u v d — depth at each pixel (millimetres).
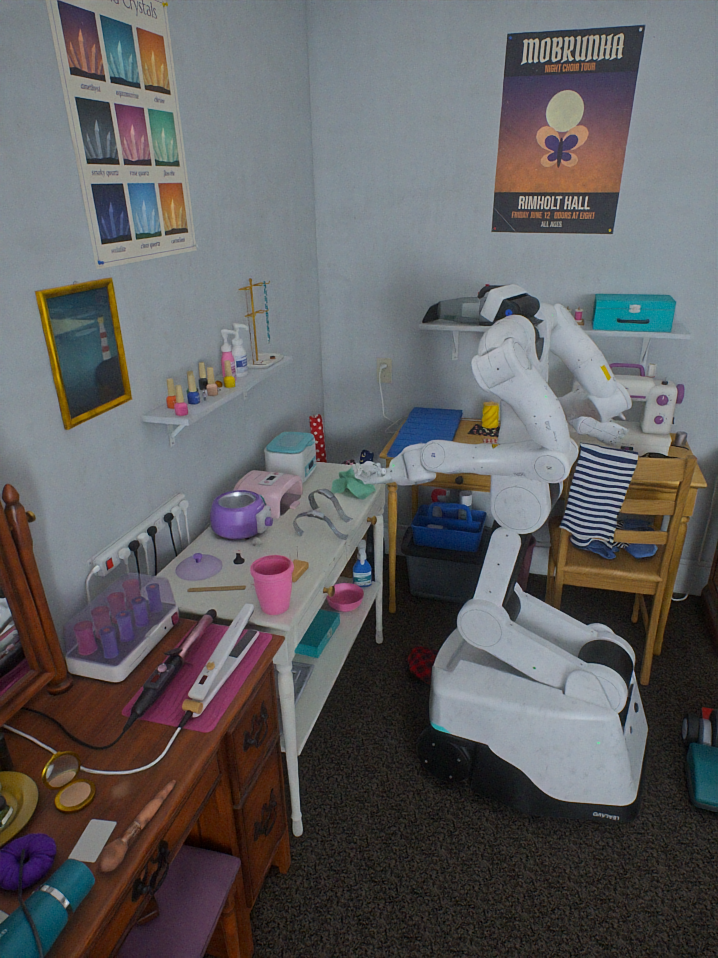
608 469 2075
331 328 2954
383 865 1792
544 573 3115
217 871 1319
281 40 2308
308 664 2085
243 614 1429
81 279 1469
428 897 1709
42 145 1326
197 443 2025
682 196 2377
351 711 2322
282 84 2349
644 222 2443
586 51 2289
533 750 1817
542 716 1792
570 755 1804
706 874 1756
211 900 1270
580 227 2508
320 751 2158
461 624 1964
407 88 2491
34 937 845
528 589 3009
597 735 1785
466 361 2838
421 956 1580
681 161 2337
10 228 1270
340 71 2533
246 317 2257
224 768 1325
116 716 1278
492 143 2482
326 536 1931
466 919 1657
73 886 915
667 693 2379
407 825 1902
